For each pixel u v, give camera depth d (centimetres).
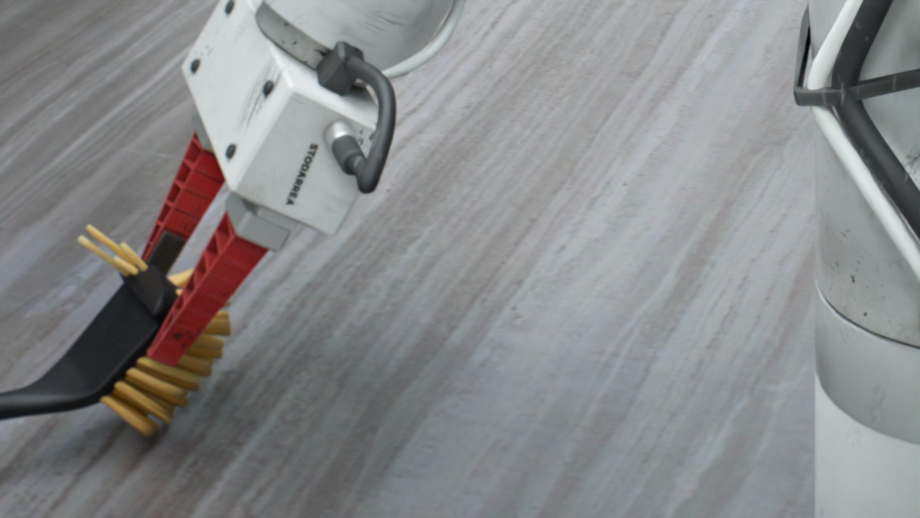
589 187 105.3
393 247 99.5
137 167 107.9
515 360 89.8
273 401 86.6
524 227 101.4
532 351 90.5
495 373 88.8
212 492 80.1
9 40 124.8
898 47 52.5
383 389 87.5
